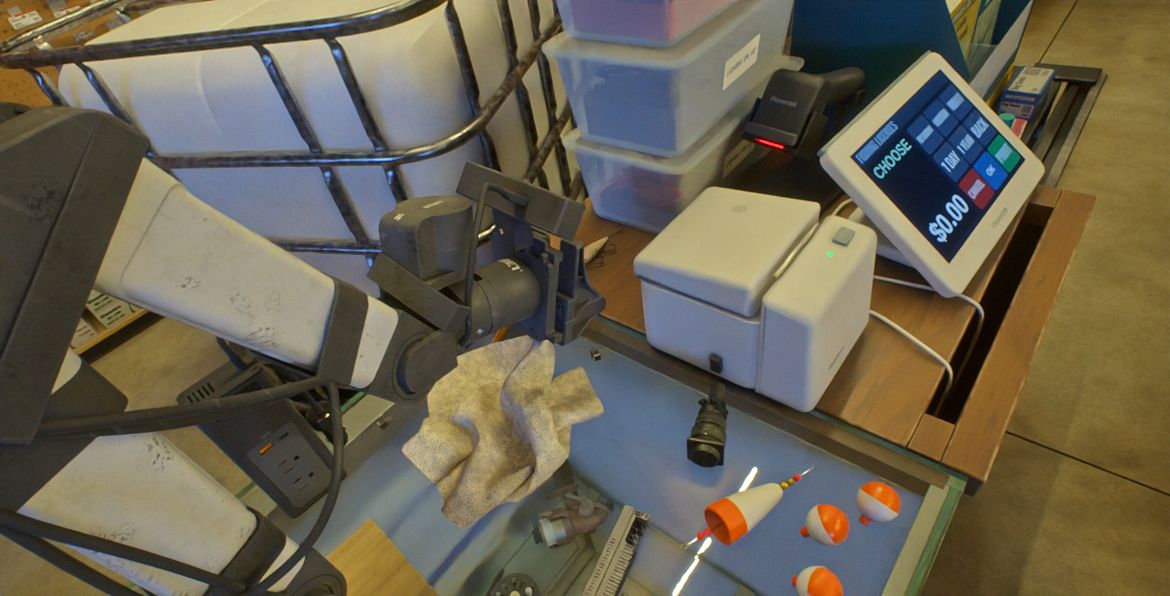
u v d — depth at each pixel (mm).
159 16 1302
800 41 850
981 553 1296
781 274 516
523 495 536
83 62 1077
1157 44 2716
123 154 216
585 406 581
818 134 697
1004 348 575
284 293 313
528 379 594
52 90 1170
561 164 1570
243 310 294
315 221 1256
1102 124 2348
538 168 1351
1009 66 1003
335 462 322
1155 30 2812
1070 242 661
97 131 207
